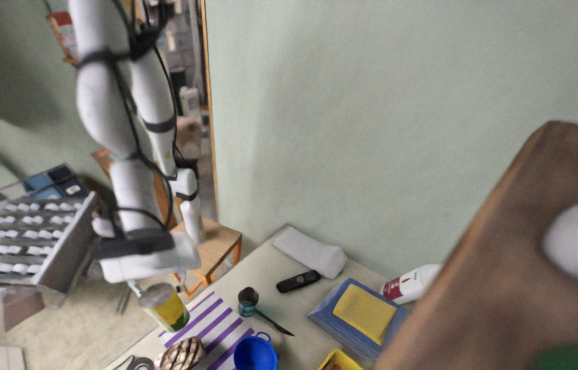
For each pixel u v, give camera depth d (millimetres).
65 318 1593
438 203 403
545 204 163
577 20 217
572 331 108
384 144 409
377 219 516
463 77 292
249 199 887
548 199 166
